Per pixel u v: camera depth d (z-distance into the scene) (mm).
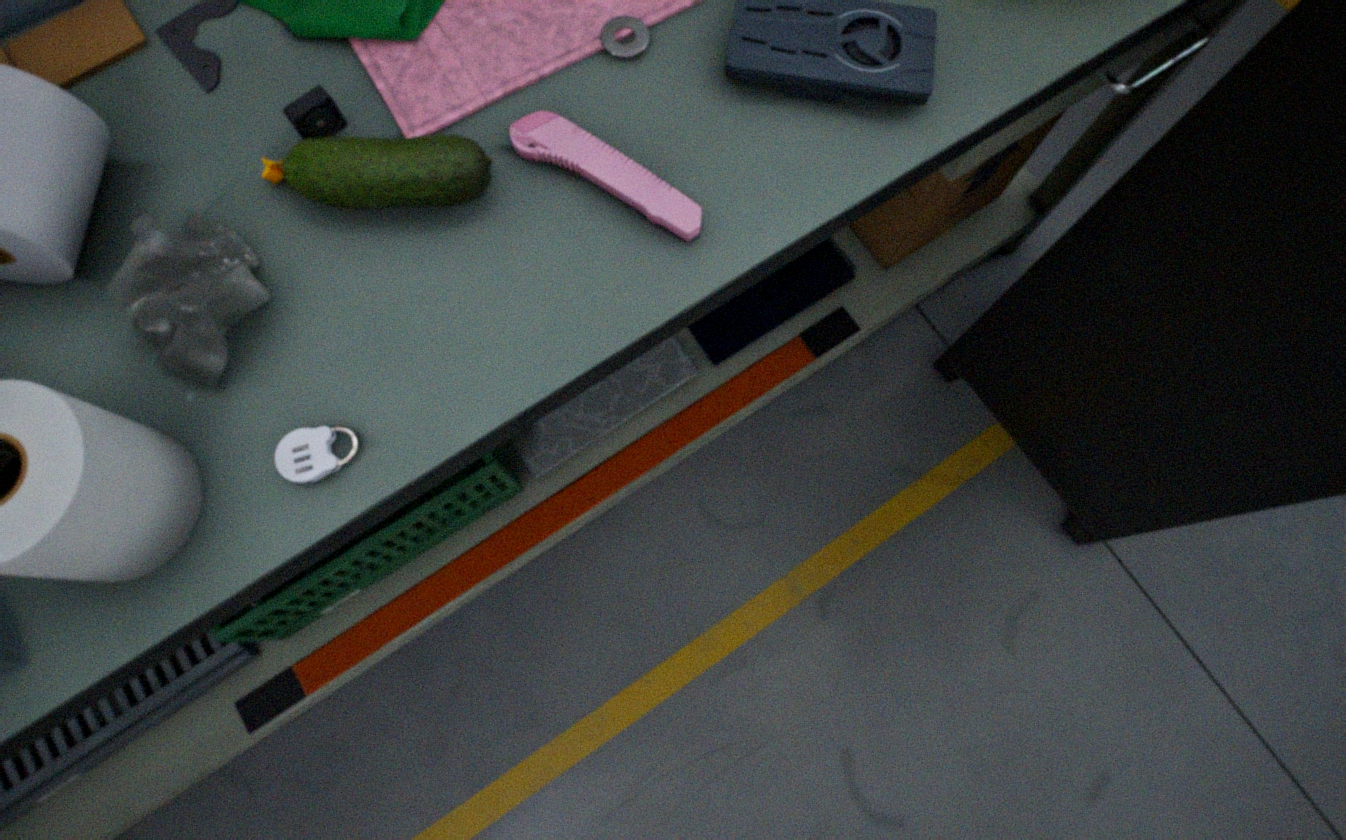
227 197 528
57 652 444
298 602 970
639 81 560
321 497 472
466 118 548
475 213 528
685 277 517
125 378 491
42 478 370
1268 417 792
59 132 464
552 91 556
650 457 1136
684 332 1192
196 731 1022
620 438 1144
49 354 494
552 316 508
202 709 1030
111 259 513
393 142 489
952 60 570
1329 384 710
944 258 1236
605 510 1158
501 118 549
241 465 477
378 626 1064
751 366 1178
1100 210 829
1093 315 931
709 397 1163
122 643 446
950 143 550
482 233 523
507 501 1115
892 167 544
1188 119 682
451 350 500
